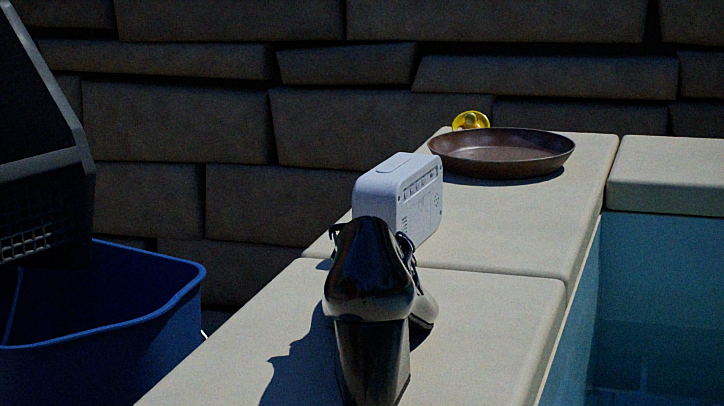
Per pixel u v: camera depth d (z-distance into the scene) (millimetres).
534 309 874
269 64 2161
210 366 779
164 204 2282
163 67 2197
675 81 1919
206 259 2286
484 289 919
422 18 2022
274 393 735
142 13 2176
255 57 2132
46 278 1492
